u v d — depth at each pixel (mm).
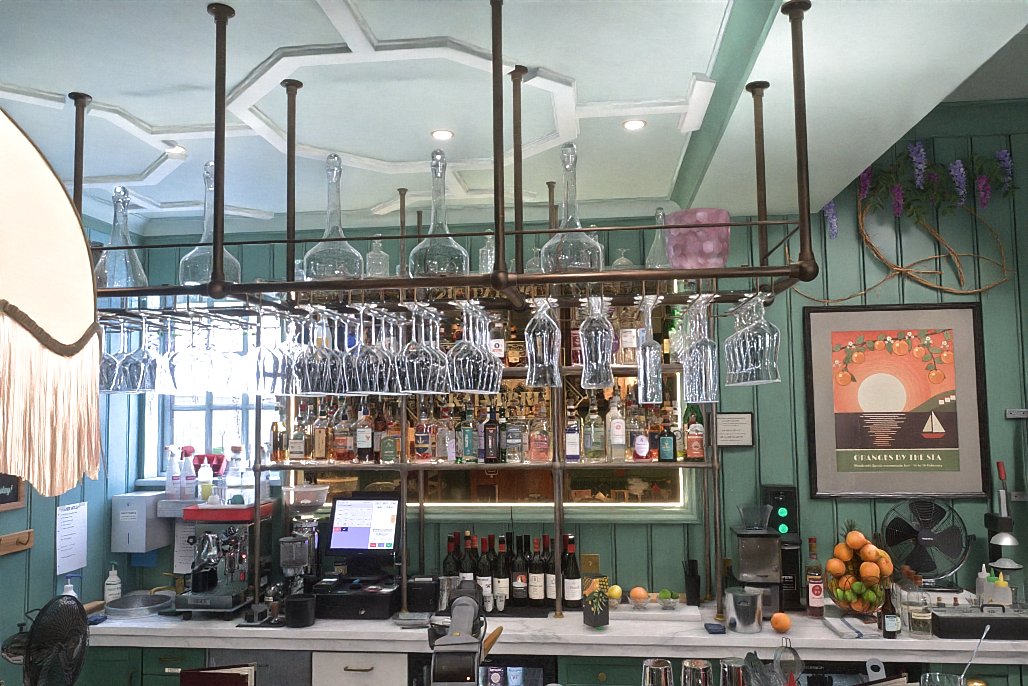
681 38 2201
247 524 3624
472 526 3950
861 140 2804
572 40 2204
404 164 3270
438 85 2498
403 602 3531
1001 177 3687
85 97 2529
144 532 3876
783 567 3636
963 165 3807
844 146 2867
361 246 4111
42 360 662
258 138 2960
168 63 2313
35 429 650
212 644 3362
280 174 3414
